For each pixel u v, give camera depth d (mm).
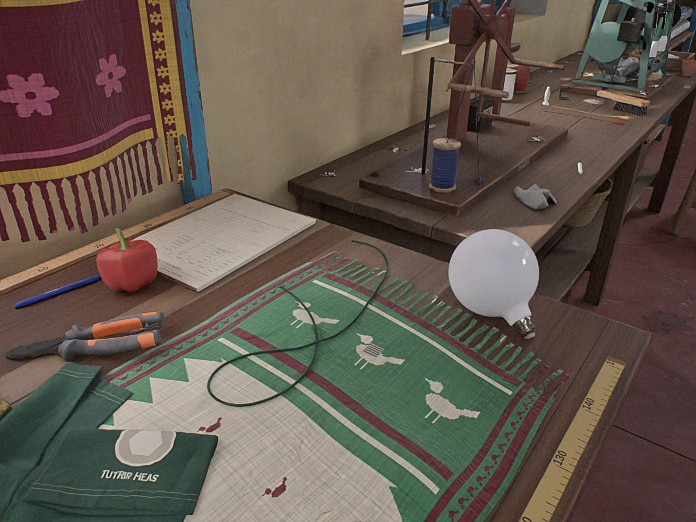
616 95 2046
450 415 666
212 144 1239
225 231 1046
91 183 1039
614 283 2452
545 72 2589
